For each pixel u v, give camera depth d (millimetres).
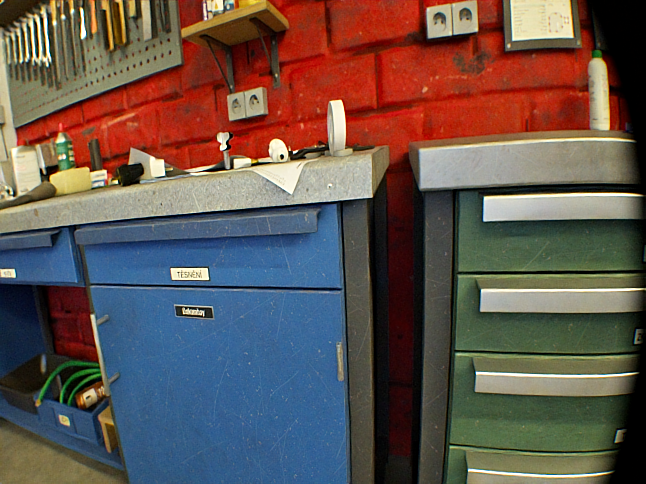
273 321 581
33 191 956
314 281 539
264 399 622
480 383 430
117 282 713
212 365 654
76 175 1058
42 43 1530
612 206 329
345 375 561
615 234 357
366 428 578
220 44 1139
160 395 729
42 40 1526
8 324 1734
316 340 557
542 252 399
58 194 1089
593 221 367
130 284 719
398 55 1006
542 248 398
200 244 610
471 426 478
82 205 689
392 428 1270
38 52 1551
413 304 1073
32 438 1598
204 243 606
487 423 468
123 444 821
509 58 888
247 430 653
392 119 1052
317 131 1147
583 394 378
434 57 968
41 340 1920
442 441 520
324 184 487
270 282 570
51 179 1115
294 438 614
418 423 1142
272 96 1184
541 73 860
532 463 439
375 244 1080
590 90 745
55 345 2004
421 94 1002
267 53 1071
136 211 634
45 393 1449
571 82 831
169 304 665
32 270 833
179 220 589
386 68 1026
